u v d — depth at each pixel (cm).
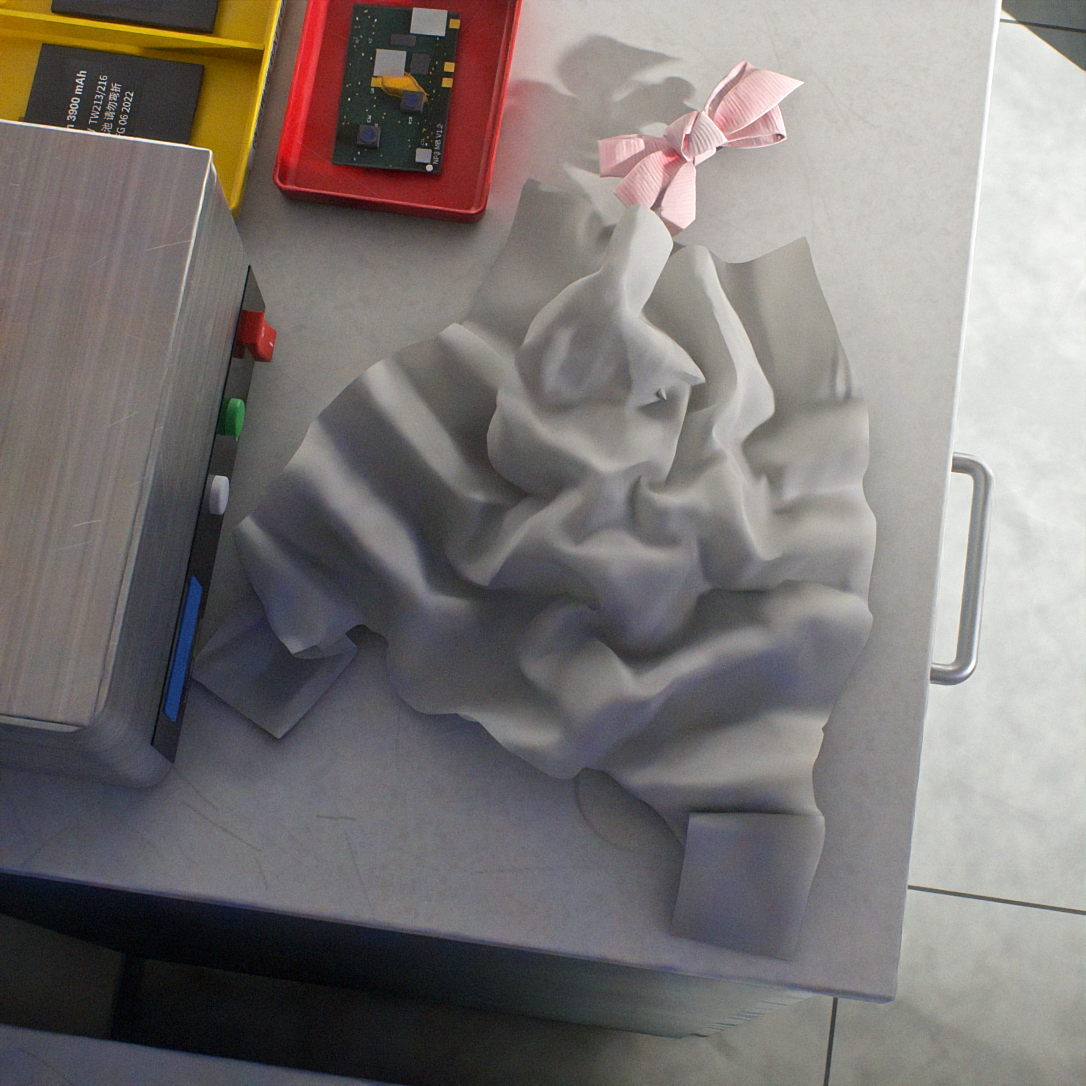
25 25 81.8
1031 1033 162.2
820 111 81.8
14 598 62.6
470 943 83.3
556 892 73.7
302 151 81.0
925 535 77.2
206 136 81.2
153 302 65.2
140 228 65.9
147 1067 85.6
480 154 81.0
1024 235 180.0
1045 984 163.2
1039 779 167.4
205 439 71.0
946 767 167.7
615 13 82.9
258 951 117.5
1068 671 169.8
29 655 62.2
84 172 66.4
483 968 99.9
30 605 62.6
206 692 75.5
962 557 172.3
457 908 73.5
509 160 81.2
